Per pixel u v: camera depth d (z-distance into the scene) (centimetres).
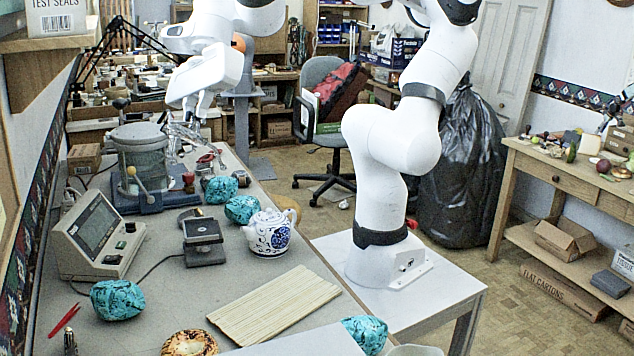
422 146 83.3
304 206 318.2
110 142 111.0
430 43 92.4
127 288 75.0
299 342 35.0
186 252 95.1
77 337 71.1
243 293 86.3
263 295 84.7
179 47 83.6
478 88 307.9
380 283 100.2
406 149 83.8
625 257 209.8
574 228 234.6
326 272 94.2
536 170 218.5
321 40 451.7
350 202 327.1
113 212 99.1
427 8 91.6
